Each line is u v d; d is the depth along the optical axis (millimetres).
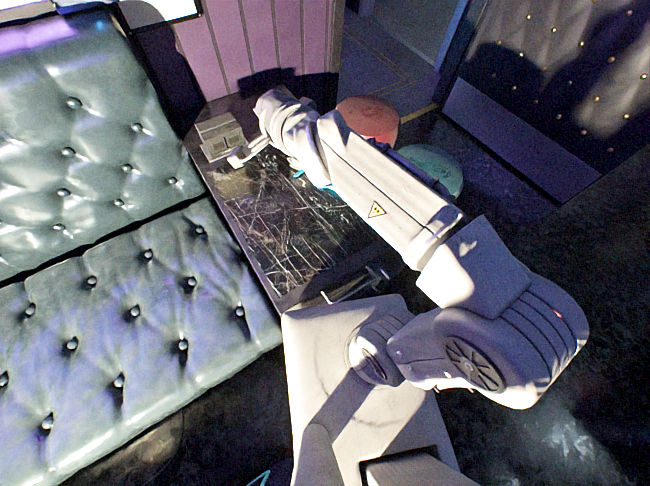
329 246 736
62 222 877
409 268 1385
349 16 2582
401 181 205
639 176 1716
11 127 641
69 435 686
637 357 1208
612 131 1238
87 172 802
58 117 676
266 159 877
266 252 724
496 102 1598
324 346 546
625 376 1170
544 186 1606
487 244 177
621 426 1084
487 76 1565
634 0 1008
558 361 162
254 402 1097
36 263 916
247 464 1004
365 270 836
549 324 163
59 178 773
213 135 810
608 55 1133
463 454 1032
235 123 837
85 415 706
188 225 991
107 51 638
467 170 1704
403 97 2027
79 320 821
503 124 1626
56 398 725
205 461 1005
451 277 175
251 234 748
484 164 1731
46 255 914
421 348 268
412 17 2603
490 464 1019
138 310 855
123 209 963
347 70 2171
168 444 1026
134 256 927
